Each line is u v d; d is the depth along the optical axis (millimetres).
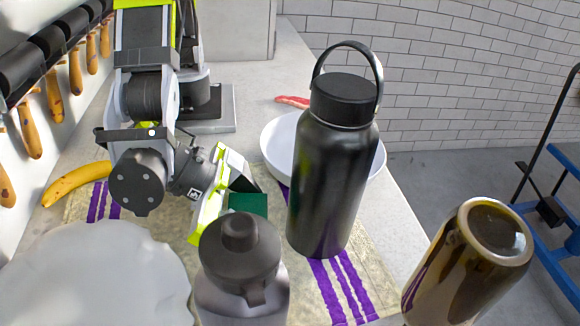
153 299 354
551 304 1224
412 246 457
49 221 432
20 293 323
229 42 900
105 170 508
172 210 474
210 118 649
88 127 635
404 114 1904
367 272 415
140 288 364
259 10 854
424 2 1453
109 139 300
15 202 360
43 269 355
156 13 319
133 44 322
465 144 2174
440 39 1605
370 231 476
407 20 1510
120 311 336
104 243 400
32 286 336
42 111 485
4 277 323
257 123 682
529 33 1637
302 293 387
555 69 1854
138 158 303
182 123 633
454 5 1478
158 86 330
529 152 2268
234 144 619
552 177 2030
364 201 524
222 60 933
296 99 754
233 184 475
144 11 316
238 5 834
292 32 1214
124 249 398
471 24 1562
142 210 327
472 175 1965
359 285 399
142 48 322
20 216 404
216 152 470
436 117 1963
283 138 622
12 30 378
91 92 723
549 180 1997
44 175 491
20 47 351
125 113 350
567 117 2211
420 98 1846
